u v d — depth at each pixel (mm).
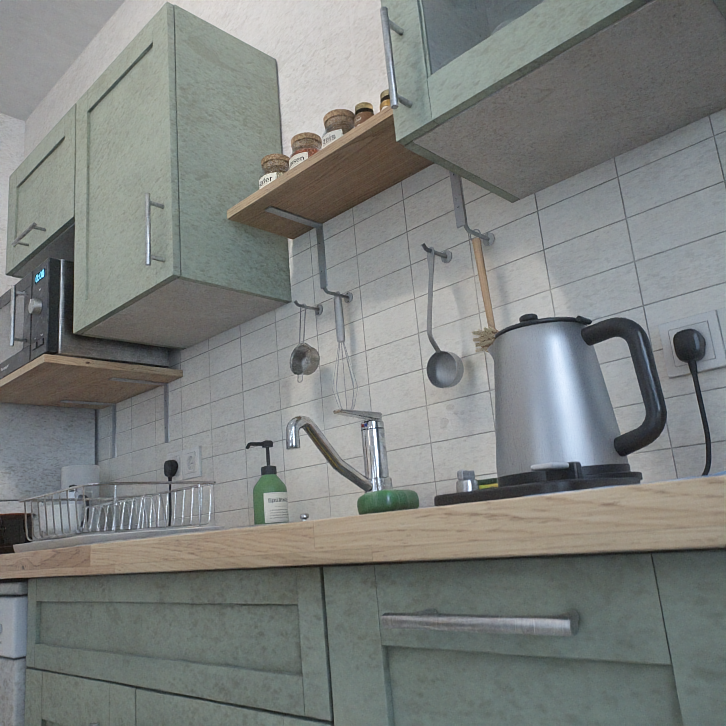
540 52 866
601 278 1124
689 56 891
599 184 1145
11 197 2259
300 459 1597
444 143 1043
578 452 765
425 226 1407
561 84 925
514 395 817
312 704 658
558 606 495
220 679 764
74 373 1854
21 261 2125
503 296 1254
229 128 1669
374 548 572
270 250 1674
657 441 1031
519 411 807
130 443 2180
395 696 599
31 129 3210
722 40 865
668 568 445
